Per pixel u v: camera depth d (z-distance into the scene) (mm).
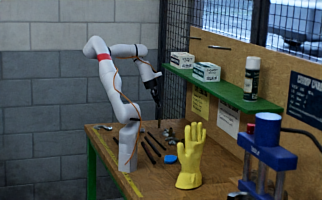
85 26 3625
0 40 3451
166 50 3739
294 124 2160
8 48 3482
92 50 2515
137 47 2730
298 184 2152
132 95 3883
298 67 2114
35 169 3768
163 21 3737
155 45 3844
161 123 3210
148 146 2780
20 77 3560
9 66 3515
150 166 2497
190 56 3027
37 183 3803
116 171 2417
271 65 2312
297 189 2161
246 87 2310
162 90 3862
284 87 2219
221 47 2658
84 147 3857
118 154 2640
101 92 3792
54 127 3737
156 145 2801
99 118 3839
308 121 2064
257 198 1779
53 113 3707
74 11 3571
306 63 2060
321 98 1978
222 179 2377
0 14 3407
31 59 3555
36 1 3466
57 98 3688
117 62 3774
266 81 2359
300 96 2109
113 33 3708
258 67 2282
